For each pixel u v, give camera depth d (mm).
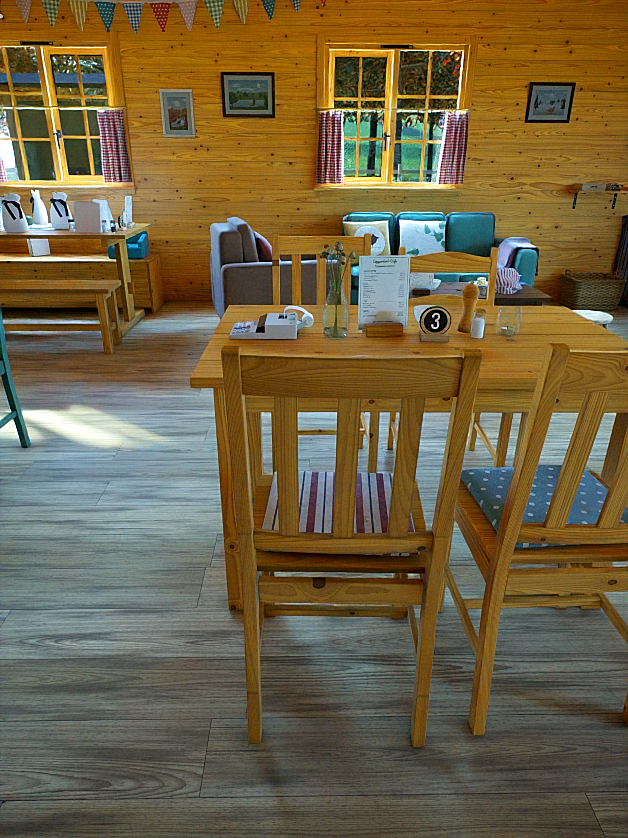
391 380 885
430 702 1397
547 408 952
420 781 1219
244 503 1033
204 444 2665
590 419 968
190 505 2192
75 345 4084
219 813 1157
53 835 1117
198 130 4831
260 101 4743
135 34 4541
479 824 1140
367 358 873
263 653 1534
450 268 2325
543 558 1199
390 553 1094
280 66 4649
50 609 1680
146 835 1118
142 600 1717
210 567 1858
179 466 2472
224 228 3844
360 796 1189
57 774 1229
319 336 1654
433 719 1355
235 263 3746
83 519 2103
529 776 1230
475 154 4946
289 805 1172
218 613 1669
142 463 2495
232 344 1577
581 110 4821
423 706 1252
